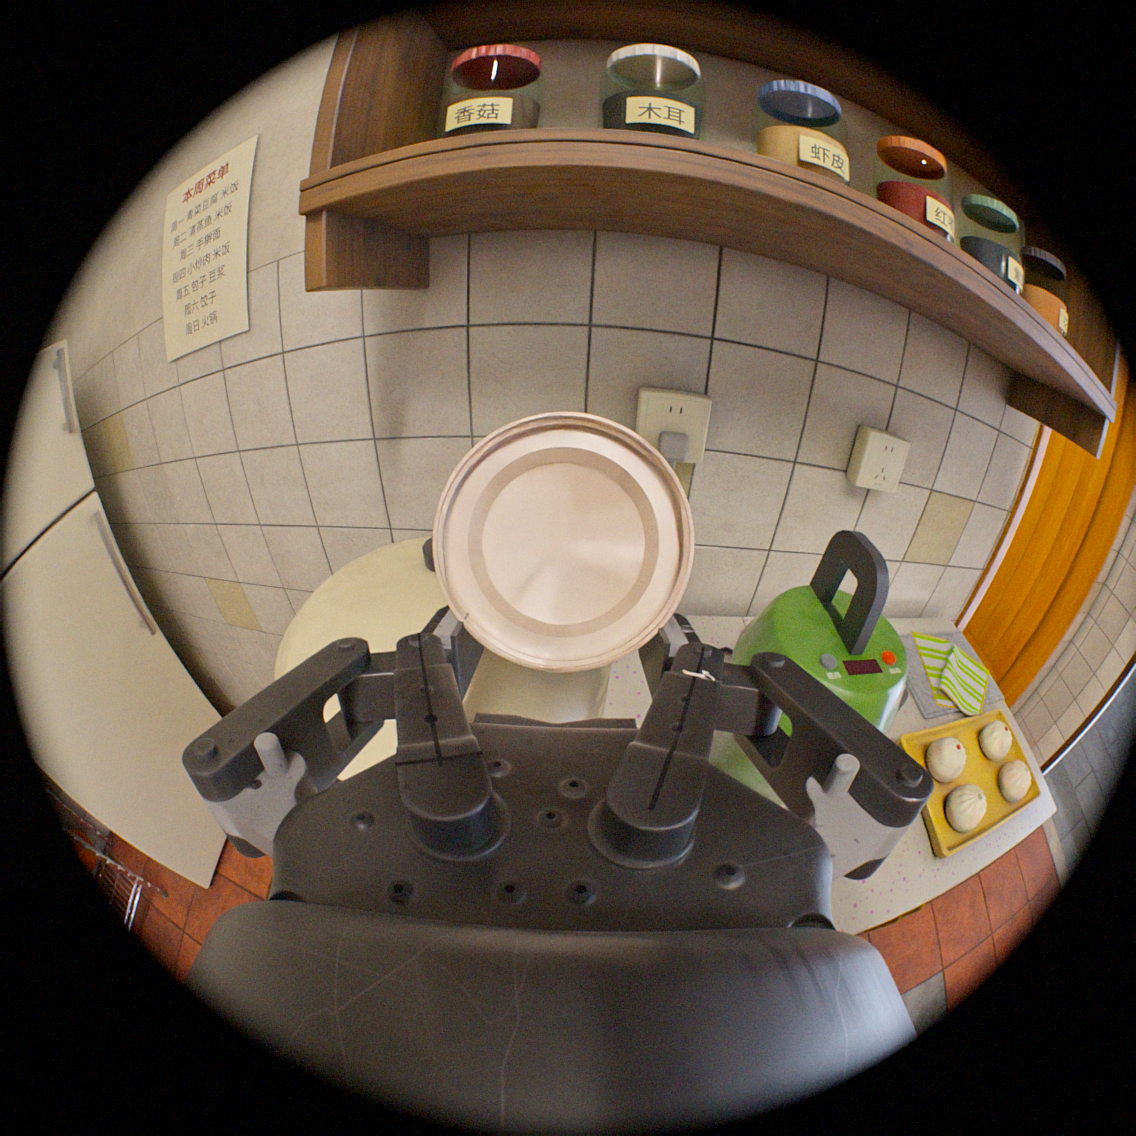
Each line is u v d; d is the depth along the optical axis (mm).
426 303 424
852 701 220
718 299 414
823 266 327
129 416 459
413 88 186
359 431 523
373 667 92
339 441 534
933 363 409
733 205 211
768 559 625
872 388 452
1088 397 181
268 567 675
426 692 69
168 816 529
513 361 471
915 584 643
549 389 492
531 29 162
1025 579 985
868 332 406
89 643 400
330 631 262
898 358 418
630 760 52
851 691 221
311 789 58
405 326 440
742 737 96
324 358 457
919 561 611
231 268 345
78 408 409
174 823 541
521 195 234
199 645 869
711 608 685
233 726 54
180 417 483
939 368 411
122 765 426
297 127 226
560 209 280
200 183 225
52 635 285
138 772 475
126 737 467
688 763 51
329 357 457
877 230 169
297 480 567
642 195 224
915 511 554
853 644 245
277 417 503
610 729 72
